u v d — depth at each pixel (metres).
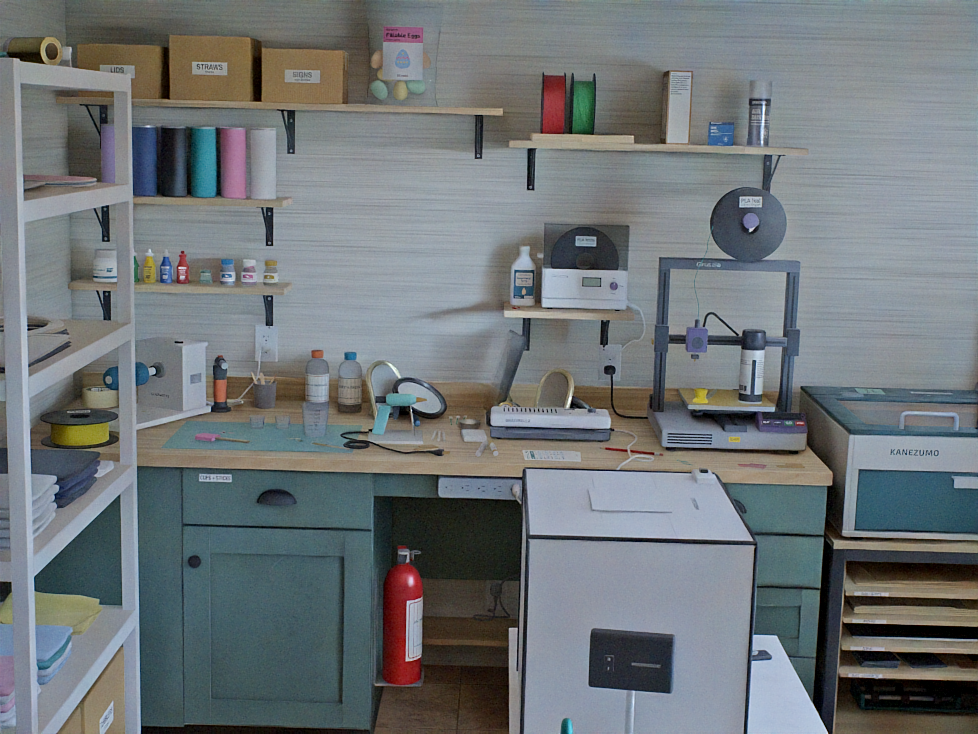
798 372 4.414
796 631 3.783
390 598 3.860
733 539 2.018
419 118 4.302
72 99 4.069
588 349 4.411
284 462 3.681
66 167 4.319
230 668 3.822
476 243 4.362
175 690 3.826
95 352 3.225
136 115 4.312
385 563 4.239
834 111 4.282
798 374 4.415
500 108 4.058
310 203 4.348
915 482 3.687
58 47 2.954
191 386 4.120
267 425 4.039
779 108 4.282
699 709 2.048
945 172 4.307
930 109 4.277
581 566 2.015
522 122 4.299
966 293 4.367
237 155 4.181
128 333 3.508
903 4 4.228
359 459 3.678
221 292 4.226
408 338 4.413
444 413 4.277
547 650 2.036
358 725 3.835
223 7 4.255
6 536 2.843
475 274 4.377
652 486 2.304
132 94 4.081
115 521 3.750
